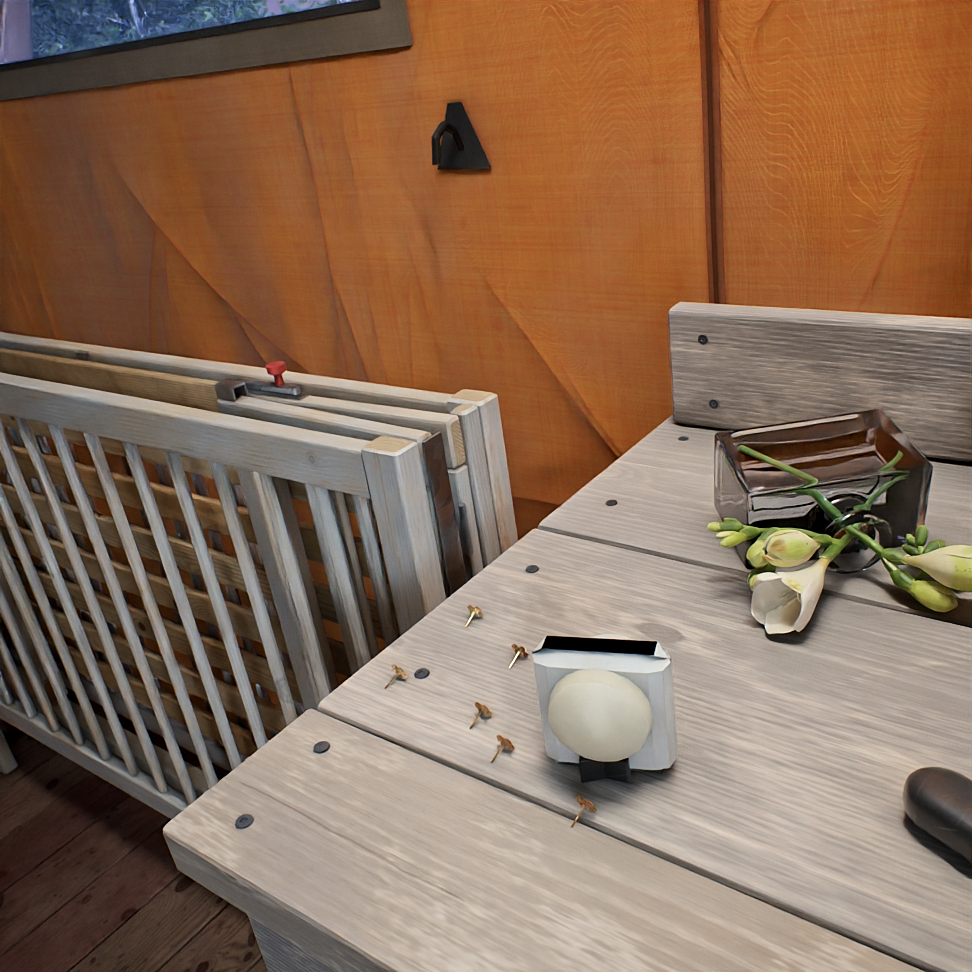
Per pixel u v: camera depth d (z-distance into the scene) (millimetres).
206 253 1154
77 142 1209
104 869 1536
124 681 1270
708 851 352
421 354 1010
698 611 490
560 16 758
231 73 999
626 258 819
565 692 365
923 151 650
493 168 859
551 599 518
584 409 916
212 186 1095
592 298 856
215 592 1009
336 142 956
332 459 777
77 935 1424
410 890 352
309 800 401
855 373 609
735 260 762
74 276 1348
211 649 1262
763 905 327
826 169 692
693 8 695
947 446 595
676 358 682
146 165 1148
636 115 757
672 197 769
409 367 1030
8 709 1594
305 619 923
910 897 324
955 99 626
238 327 1181
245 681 1063
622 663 365
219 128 1046
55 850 1588
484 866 358
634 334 847
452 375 997
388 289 999
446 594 812
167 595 1268
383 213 958
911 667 430
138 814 1641
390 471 735
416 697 455
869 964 303
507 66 806
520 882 349
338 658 1085
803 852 346
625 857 353
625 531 574
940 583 462
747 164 723
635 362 859
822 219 710
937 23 613
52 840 1609
